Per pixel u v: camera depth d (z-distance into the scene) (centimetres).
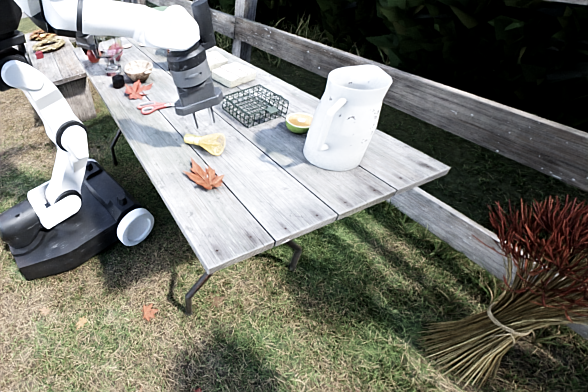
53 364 115.6
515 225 70.3
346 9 215.6
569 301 60.5
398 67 185.2
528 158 91.0
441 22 145.8
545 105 139.0
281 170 74.2
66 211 138.5
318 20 293.5
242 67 112.5
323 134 62.9
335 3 211.3
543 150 87.5
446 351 99.8
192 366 108.1
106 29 60.7
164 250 145.8
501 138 95.3
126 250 149.4
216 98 71.4
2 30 90.0
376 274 121.2
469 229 111.5
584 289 58.4
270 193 69.2
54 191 139.1
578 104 128.0
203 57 64.9
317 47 148.1
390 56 195.0
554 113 138.6
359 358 102.2
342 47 249.7
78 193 141.9
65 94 232.9
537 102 140.5
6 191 196.6
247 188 71.5
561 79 124.0
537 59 131.3
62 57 248.9
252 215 65.9
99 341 119.1
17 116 276.5
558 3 111.7
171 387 104.3
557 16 111.6
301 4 286.1
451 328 94.5
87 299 132.7
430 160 69.2
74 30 62.5
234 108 98.4
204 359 109.1
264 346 109.2
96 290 135.7
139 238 150.2
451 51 155.4
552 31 119.1
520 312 77.2
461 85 163.3
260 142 83.4
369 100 59.6
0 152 235.3
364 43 233.6
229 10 345.9
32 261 133.3
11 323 130.5
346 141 65.4
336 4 213.0
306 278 124.4
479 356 89.5
